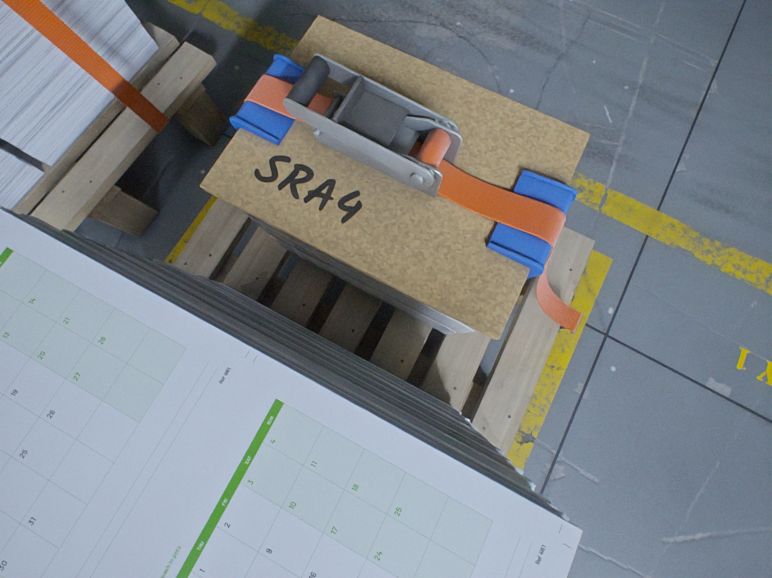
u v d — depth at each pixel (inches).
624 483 22.94
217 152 28.14
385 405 9.02
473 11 31.35
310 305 19.90
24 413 7.07
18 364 7.28
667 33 30.89
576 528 6.65
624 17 31.26
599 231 26.79
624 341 24.96
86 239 10.26
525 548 6.57
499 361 19.27
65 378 7.22
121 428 7.01
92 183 21.51
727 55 30.40
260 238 20.78
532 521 6.67
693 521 22.47
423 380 19.25
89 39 20.09
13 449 6.92
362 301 19.97
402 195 11.38
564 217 11.00
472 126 11.95
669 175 27.85
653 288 25.82
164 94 22.93
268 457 6.90
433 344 24.86
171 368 7.27
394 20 31.09
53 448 6.92
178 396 7.15
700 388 24.27
